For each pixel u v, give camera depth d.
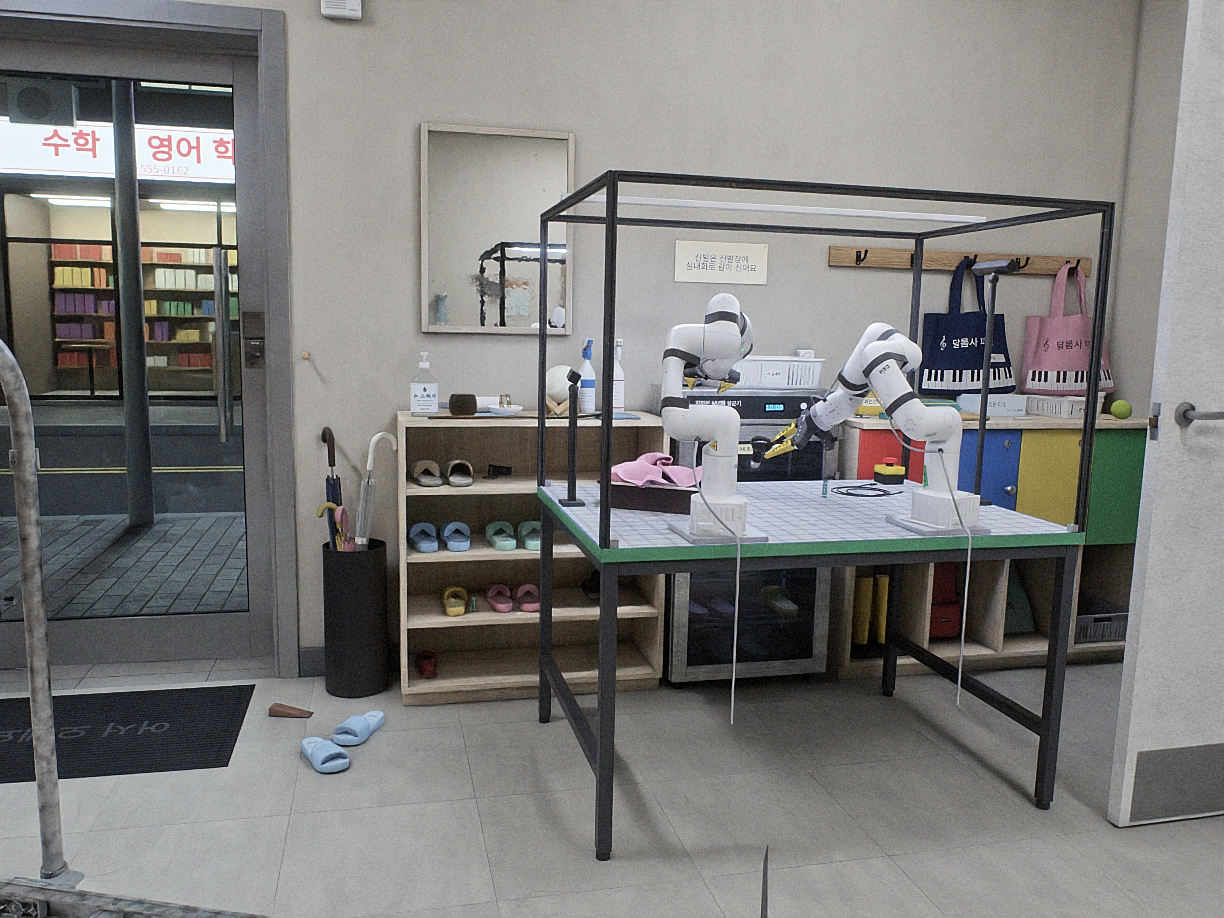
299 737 2.743
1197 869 2.148
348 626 3.002
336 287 3.065
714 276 3.340
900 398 2.221
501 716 2.924
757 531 2.170
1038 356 3.624
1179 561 2.243
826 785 2.521
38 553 1.493
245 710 2.914
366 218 3.056
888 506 2.595
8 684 3.081
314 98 2.970
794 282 3.415
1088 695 3.192
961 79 3.450
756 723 2.912
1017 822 2.346
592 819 2.322
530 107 3.122
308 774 2.519
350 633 3.005
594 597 3.110
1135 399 3.628
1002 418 3.364
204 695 3.022
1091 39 3.545
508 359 3.223
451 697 3.016
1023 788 2.524
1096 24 3.541
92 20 2.800
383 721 2.846
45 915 1.511
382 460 3.176
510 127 3.116
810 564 2.155
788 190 2.008
